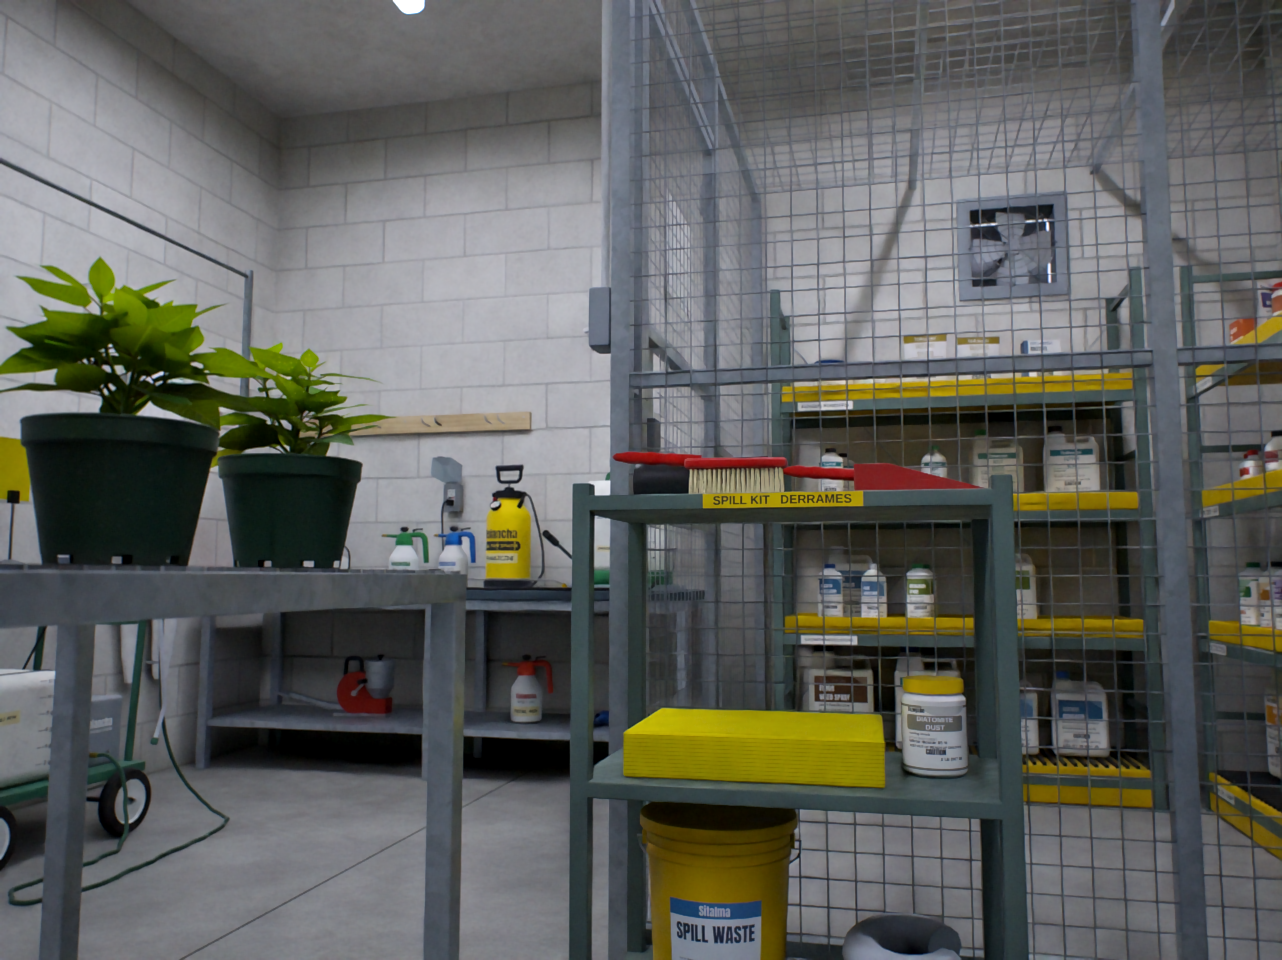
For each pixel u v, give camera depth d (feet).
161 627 10.696
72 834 4.606
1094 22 13.505
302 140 16.228
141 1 13.044
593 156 15.034
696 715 5.868
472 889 8.303
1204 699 11.249
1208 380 10.836
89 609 2.298
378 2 13.059
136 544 2.904
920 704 5.276
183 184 14.022
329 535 3.890
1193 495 11.472
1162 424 5.901
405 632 15.009
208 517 14.386
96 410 12.384
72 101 12.120
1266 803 9.578
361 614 15.202
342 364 15.677
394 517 15.227
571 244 14.983
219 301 14.729
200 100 14.412
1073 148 12.807
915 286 13.758
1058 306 13.303
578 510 5.277
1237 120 13.010
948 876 8.683
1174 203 13.092
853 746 5.010
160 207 13.563
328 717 13.759
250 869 8.860
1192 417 11.550
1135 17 6.184
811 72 14.382
